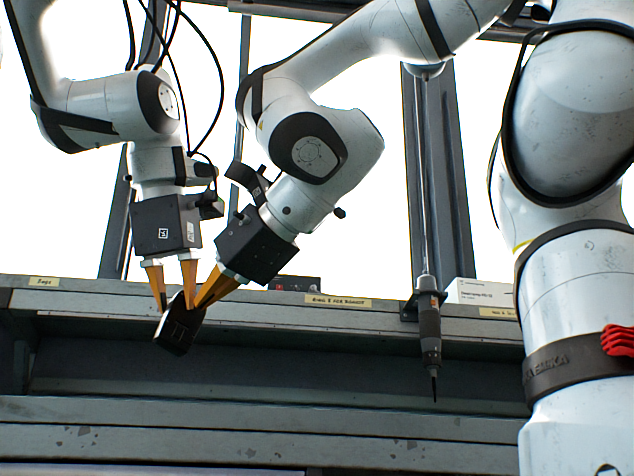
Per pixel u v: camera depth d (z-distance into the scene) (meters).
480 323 1.348
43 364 1.439
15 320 1.296
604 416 0.429
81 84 0.957
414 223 1.853
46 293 1.263
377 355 1.542
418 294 1.275
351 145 0.916
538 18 0.873
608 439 0.420
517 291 0.557
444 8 0.837
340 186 0.942
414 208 1.876
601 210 0.600
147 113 0.942
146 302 1.279
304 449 0.715
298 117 0.860
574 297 0.502
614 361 0.458
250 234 0.957
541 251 0.536
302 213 0.947
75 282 1.280
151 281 1.043
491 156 0.679
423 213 1.717
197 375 1.467
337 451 0.719
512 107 0.566
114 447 0.693
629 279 0.498
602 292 0.495
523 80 0.545
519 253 0.565
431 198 1.878
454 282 1.461
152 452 0.695
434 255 1.804
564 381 0.474
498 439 0.747
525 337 0.538
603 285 0.497
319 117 0.871
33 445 0.685
